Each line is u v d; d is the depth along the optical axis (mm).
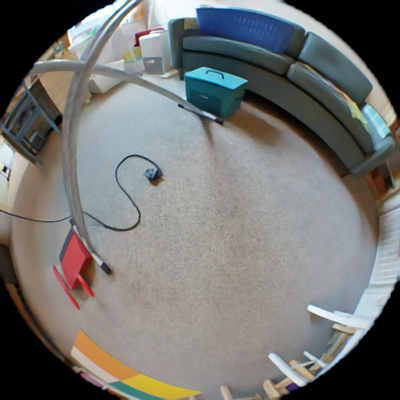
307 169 584
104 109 708
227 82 474
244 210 509
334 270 415
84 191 512
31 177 535
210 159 570
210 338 345
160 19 450
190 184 533
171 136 605
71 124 146
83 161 564
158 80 817
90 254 427
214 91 516
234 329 359
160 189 524
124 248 451
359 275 364
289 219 501
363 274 355
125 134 613
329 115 374
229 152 585
